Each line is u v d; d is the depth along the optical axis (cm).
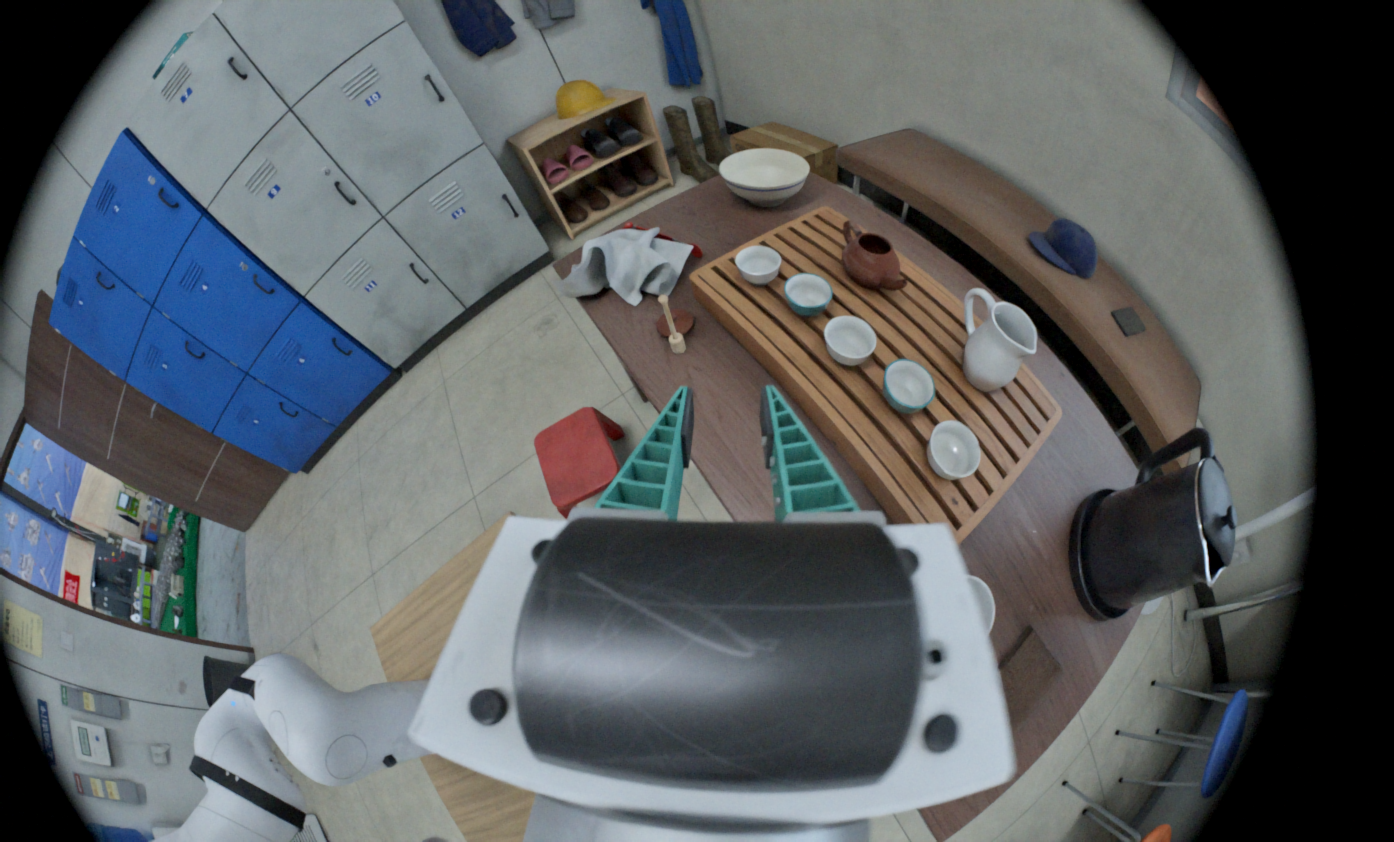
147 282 43.0
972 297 31.9
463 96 102.8
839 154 81.2
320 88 49.0
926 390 34.7
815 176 63.4
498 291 154.7
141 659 50.0
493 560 7.1
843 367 40.8
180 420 96.7
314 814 82.9
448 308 144.0
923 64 55.0
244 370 99.2
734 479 45.0
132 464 78.3
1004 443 32.0
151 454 88.3
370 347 134.7
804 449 11.5
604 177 159.4
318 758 16.7
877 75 73.0
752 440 46.2
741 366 50.5
